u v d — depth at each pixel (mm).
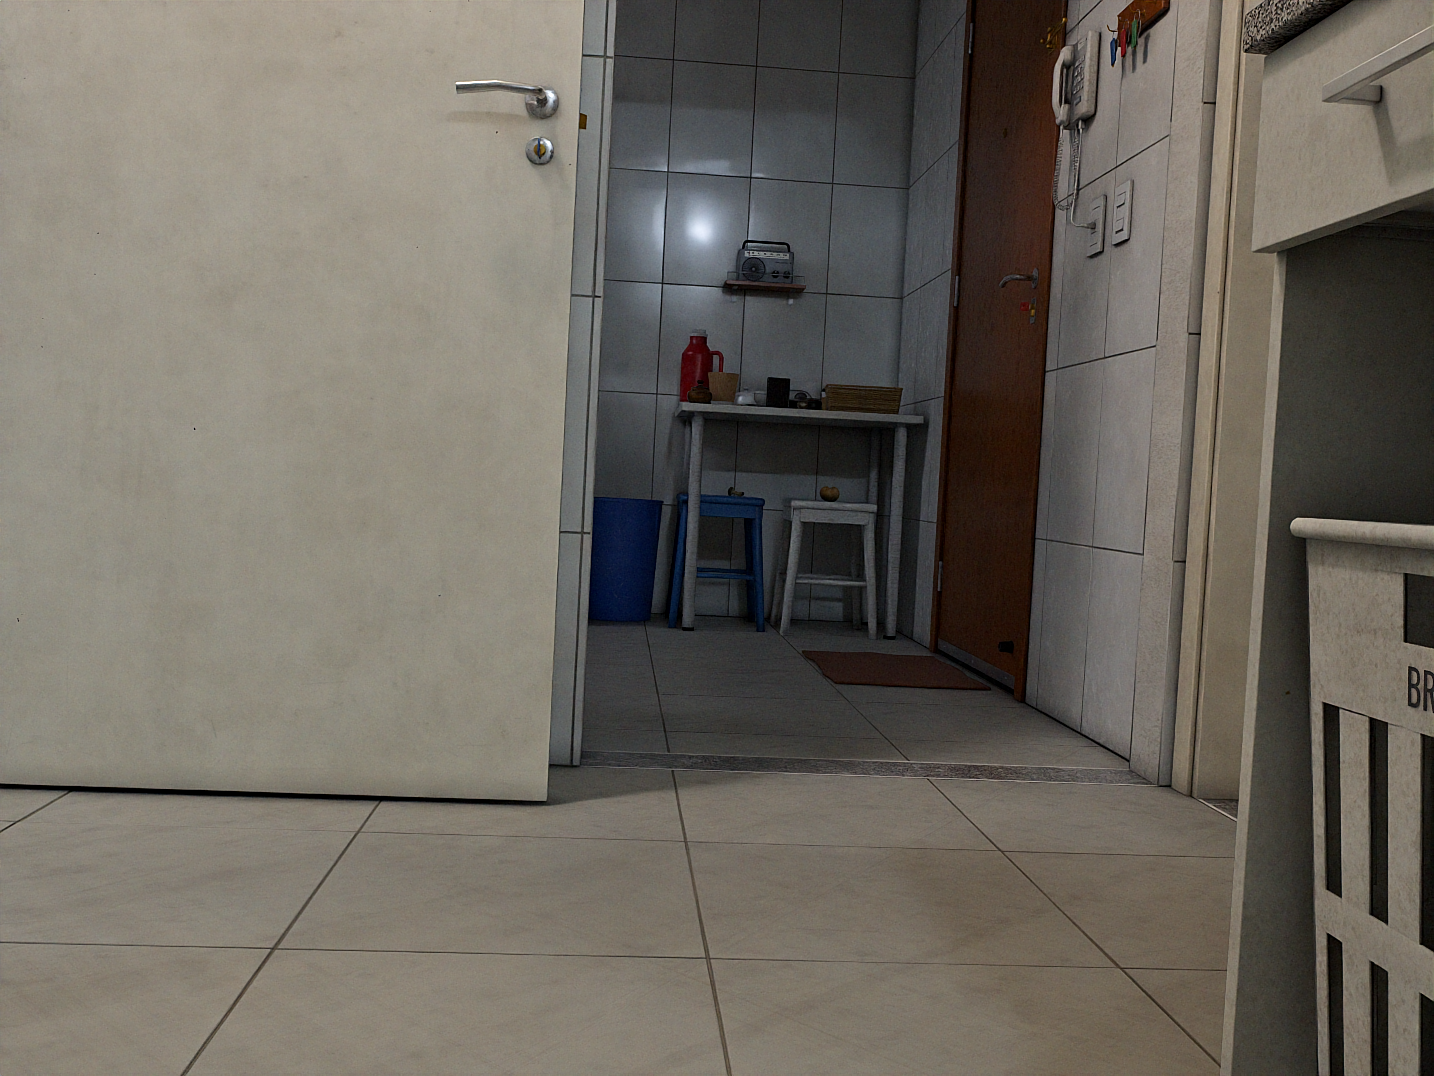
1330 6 905
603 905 1564
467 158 1959
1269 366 1013
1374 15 856
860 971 1394
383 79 1945
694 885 1665
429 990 1285
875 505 4437
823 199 4884
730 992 1319
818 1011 1283
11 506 1930
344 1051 1143
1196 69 2362
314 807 1938
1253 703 1013
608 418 4856
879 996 1328
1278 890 1017
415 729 1989
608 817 1965
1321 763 960
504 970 1346
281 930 1427
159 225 1929
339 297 1953
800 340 4899
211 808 1905
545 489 1989
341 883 1597
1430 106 791
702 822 1964
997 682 3481
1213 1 2322
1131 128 2738
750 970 1381
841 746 2590
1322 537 938
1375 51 853
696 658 3746
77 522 1938
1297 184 944
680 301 4859
